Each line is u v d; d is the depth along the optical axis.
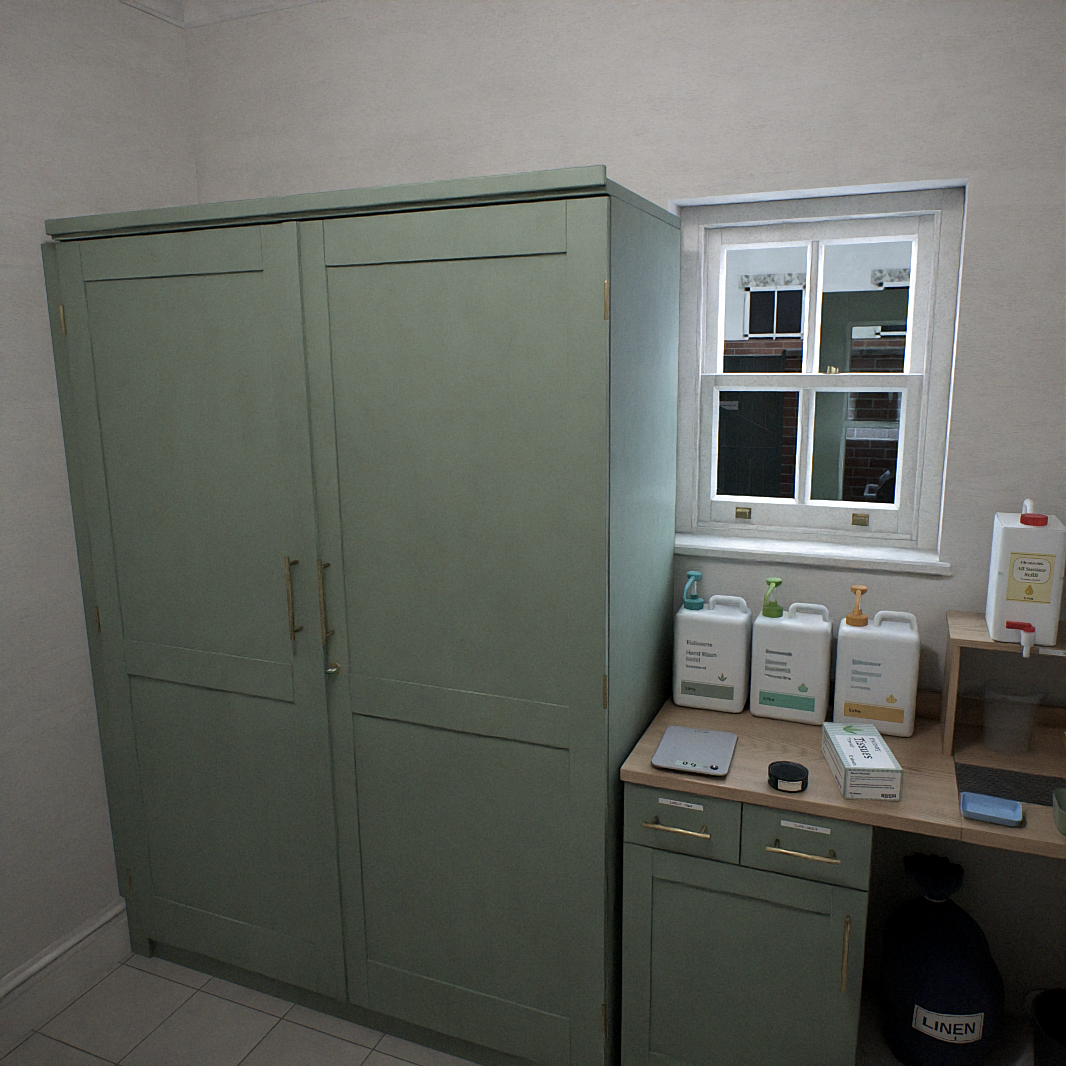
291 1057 2.321
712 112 2.178
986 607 2.073
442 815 2.149
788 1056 1.980
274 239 2.010
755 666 2.215
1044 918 2.208
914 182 2.056
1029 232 1.969
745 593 2.379
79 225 2.193
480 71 2.384
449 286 1.872
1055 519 1.950
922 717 2.226
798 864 1.874
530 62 2.327
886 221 2.254
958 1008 2.023
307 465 2.081
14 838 2.363
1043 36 1.889
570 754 1.970
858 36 2.024
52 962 2.484
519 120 2.369
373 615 2.113
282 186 2.691
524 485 1.894
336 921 2.329
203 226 2.067
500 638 1.990
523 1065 2.235
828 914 1.878
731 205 2.335
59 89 2.338
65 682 2.481
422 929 2.244
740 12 2.110
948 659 2.060
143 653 2.431
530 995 2.152
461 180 1.782
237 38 2.653
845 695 2.137
